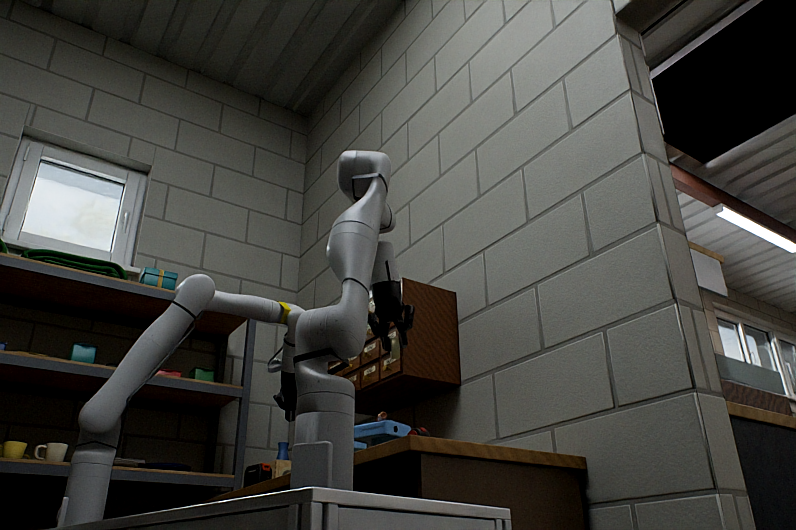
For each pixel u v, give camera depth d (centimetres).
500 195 222.0
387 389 219.0
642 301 161.9
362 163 127.7
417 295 218.8
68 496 146.1
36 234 296.2
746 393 170.6
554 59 214.4
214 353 318.2
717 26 347.1
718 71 379.7
